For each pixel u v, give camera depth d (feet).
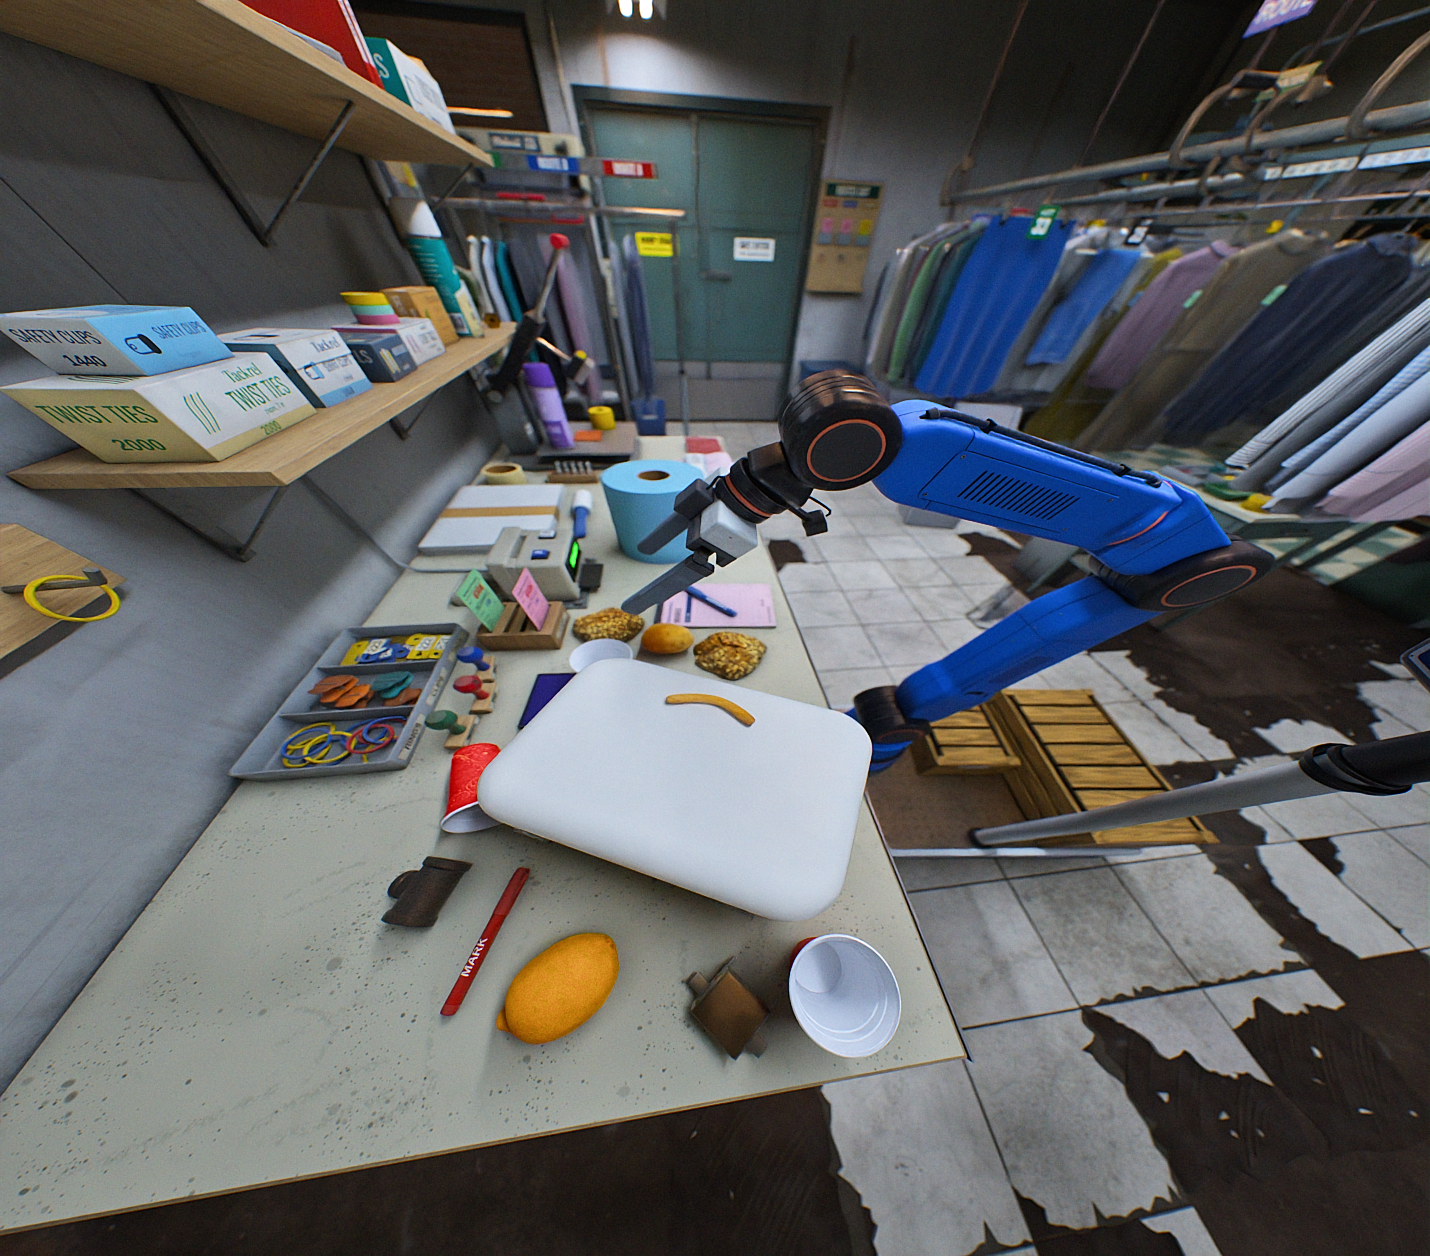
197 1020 1.105
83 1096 1.002
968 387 6.942
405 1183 2.467
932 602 6.906
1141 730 5.103
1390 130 4.688
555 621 2.117
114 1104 0.995
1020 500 1.157
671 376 12.806
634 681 1.389
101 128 1.393
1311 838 4.185
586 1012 1.019
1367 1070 2.969
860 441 0.931
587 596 2.491
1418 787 4.653
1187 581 1.452
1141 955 3.413
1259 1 7.732
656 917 1.312
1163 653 6.183
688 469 2.562
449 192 2.835
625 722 1.266
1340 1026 3.141
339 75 1.439
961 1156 2.610
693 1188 2.497
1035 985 3.247
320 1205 2.401
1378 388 2.514
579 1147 2.590
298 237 2.134
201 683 1.506
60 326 1.005
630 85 7.966
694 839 1.019
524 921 1.292
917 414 0.987
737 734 1.248
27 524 1.143
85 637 1.229
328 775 1.606
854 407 0.866
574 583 2.390
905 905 1.361
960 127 8.875
